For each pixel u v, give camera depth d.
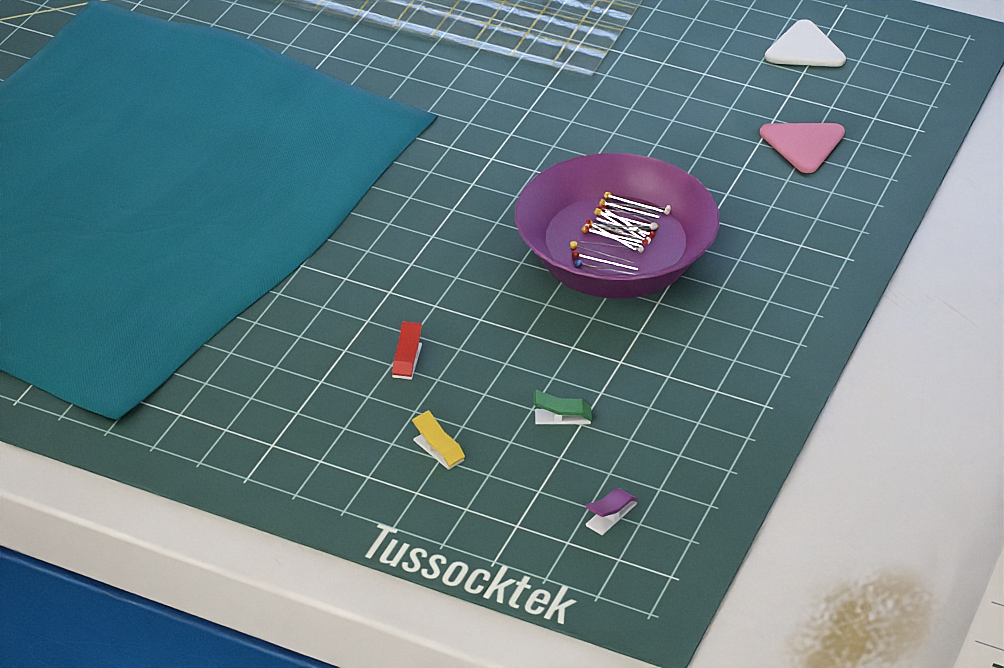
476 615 1.097
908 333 1.246
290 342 1.232
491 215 1.312
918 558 1.126
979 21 1.458
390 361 1.222
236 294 1.258
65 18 1.452
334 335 1.236
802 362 1.224
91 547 1.148
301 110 1.381
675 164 1.347
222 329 1.239
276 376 1.212
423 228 1.303
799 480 1.164
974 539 1.135
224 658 1.220
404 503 1.146
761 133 1.365
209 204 1.315
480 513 1.141
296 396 1.201
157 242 1.290
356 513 1.140
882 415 1.199
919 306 1.262
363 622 1.095
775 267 1.280
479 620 1.095
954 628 1.093
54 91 1.393
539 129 1.371
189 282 1.265
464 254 1.286
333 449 1.173
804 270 1.279
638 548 1.125
